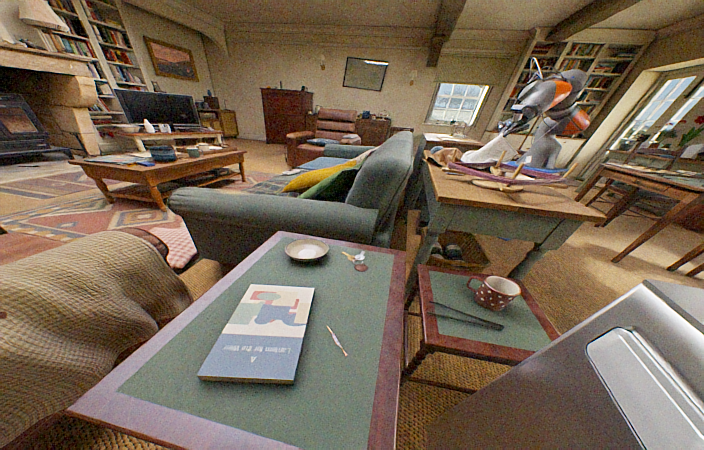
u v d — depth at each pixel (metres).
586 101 4.028
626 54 3.536
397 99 4.702
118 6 3.157
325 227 0.806
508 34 3.772
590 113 4.050
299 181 1.305
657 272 1.554
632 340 0.224
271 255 0.614
